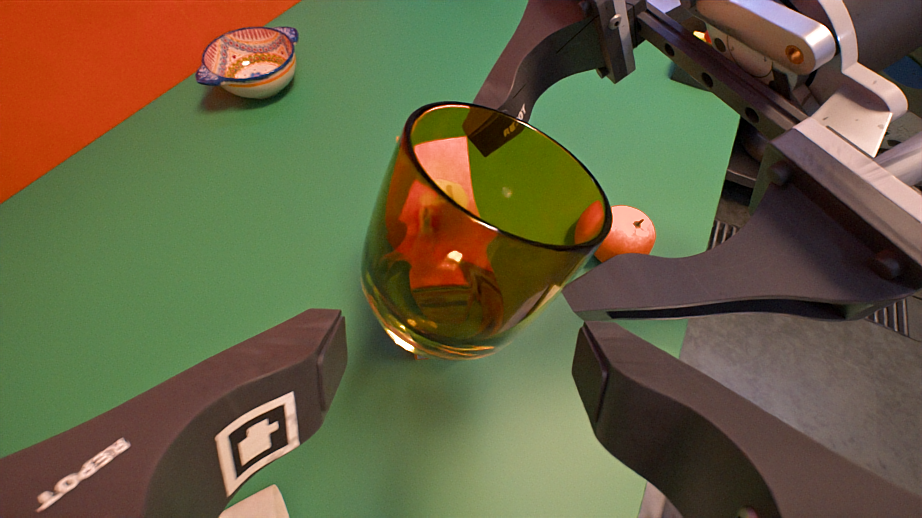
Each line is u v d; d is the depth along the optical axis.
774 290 0.097
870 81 0.106
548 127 0.622
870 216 0.084
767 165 0.106
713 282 0.104
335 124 0.613
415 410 0.401
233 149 0.580
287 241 0.501
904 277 0.085
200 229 0.506
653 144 0.608
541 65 0.170
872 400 1.198
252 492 0.361
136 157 0.567
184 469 0.064
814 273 0.093
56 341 0.427
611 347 0.093
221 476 0.074
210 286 0.466
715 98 0.670
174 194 0.534
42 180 0.541
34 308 0.446
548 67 0.172
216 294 0.461
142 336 0.433
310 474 0.370
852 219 0.088
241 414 0.076
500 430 0.393
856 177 0.088
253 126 0.605
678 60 0.144
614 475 0.376
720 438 0.069
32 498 0.051
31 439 0.378
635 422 0.083
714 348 1.269
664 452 0.080
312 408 0.089
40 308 0.446
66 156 0.560
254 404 0.077
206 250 0.491
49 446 0.059
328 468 0.372
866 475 0.061
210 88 0.648
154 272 0.473
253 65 0.657
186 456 0.064
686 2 0.132
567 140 0.608
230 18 0.683
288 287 0.468
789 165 0.097
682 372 0.084
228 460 0.075
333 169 0.565
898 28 0.104
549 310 0.461
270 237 0.503
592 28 0.155
